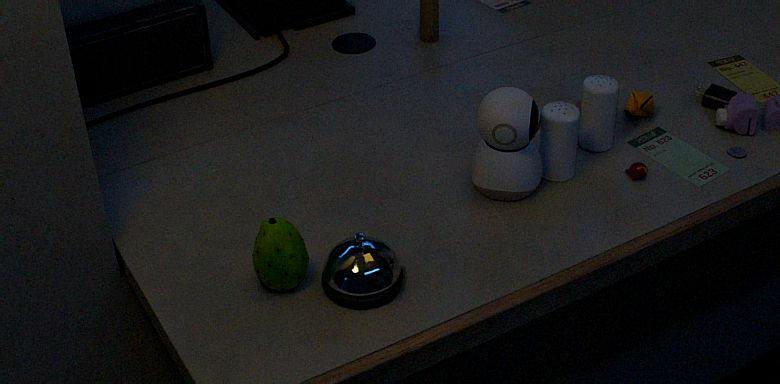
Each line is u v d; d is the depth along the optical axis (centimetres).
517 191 119.4
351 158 128.9
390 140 131.8
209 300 108.8
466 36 153.3
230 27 158.0
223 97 141.5
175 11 140.0
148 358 126.3
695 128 132.3
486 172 119.3
